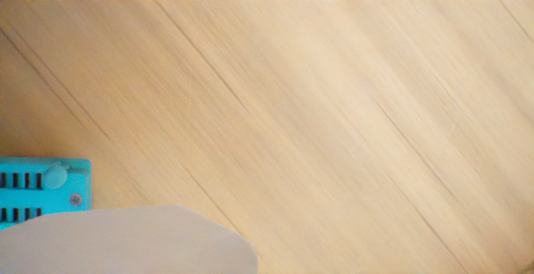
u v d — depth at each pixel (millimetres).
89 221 153
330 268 263
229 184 260
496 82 260
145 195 259
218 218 260
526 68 260
